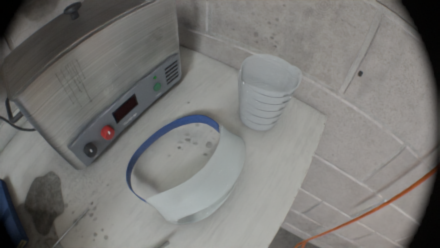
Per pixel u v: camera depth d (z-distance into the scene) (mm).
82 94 230
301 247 980
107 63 242
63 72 187
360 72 293
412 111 247
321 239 883
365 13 214
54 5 296
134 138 349
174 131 360
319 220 755
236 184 308
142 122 370
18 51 196
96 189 290
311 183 617
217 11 395
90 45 203
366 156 399
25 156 309
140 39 270
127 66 278
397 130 297
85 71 216
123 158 326
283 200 293
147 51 296
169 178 310
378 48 237
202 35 471
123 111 310
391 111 287
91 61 217
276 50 384
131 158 302
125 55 263
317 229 826
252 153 340
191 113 384
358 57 281
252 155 337
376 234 552
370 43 245
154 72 330
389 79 255
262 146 348
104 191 290
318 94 391
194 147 343
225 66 467
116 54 247
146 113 382
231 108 394
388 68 244
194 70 455
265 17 344
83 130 258
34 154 315
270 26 352
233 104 400
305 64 364
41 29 231
